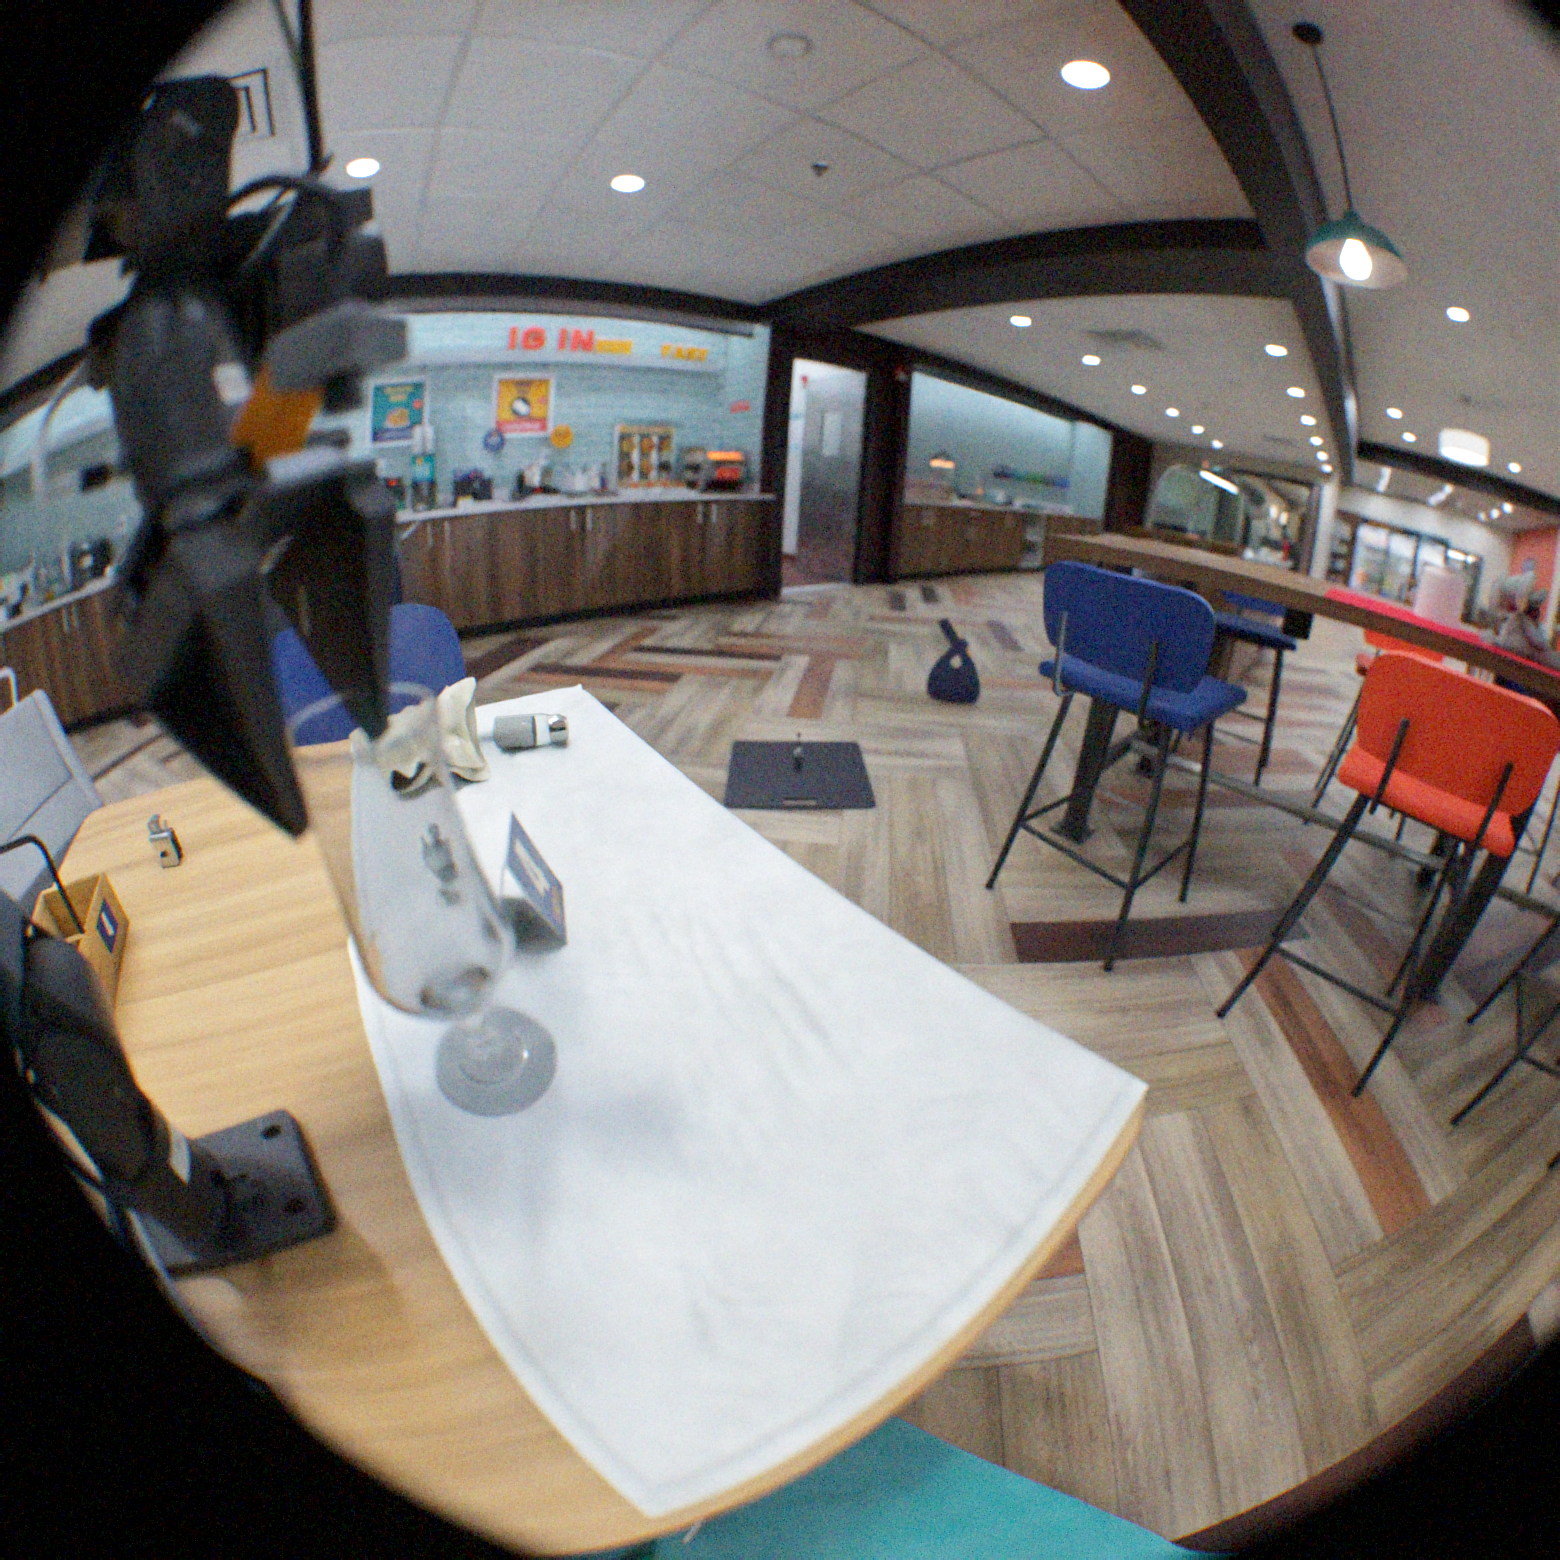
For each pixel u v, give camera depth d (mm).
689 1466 51
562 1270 123
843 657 3445
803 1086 241
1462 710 627
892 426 5399
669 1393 83
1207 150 1209
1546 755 507
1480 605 7712
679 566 4210
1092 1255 577
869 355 4952
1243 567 1504
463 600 3133
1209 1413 224
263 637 101
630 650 3284
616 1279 127
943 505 6182
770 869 403
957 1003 297
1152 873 1253
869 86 1212
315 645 160
